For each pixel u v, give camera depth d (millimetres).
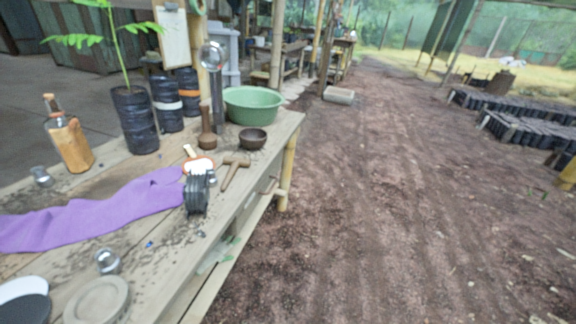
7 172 1409
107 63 3291
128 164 613
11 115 2029
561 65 12274
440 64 9466
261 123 892
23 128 1866
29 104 2260
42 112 2142
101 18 3032
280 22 2199
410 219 1421
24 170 1440
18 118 1996
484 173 2012
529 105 3714
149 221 461
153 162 633
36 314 303
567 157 2107
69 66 3561
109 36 3180
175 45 804
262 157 713
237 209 525
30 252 383
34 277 343
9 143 1669
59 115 500
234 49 2122
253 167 661
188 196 446
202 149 707
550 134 2549
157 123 840
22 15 3699
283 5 2135
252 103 1042
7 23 3548
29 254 380
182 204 510
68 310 285
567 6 6017
